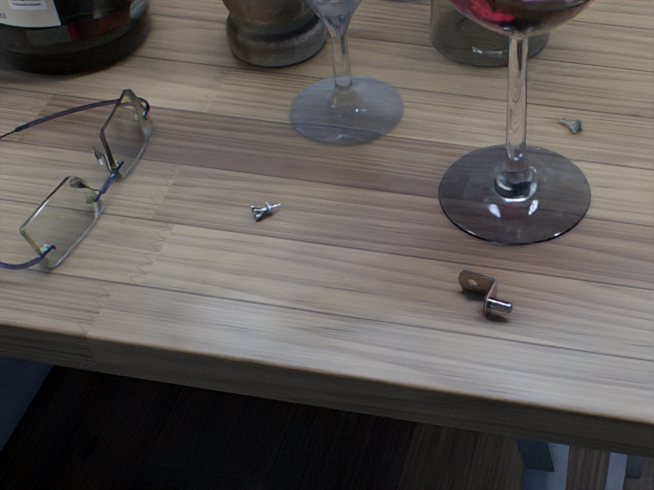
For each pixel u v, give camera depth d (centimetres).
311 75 64.1
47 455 133.3
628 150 59.7
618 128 61.0
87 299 51.7
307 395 50.3
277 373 49.5
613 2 69.9
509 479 131.6
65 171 58.0
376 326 50.7
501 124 61.2
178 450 134.0
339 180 57.8
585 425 48.1
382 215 55.9
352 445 134.8
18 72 64.0
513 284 52.7
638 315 51.4
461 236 54.9
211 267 53.2
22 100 62.2
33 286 52.2
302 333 50.4
